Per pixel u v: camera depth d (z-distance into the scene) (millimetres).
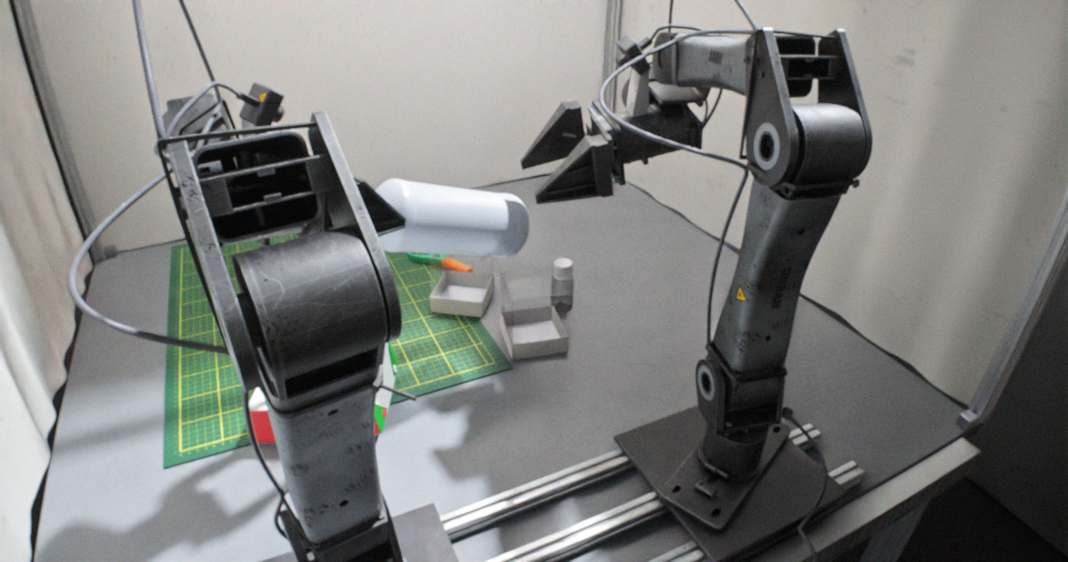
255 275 275
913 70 803
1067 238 654
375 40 1186
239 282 304
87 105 1004
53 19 921
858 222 944
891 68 833
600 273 1113
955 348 825
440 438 765
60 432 740
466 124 1350
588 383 859
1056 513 1427
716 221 1237
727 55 557
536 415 803
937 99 774
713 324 987
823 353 929
